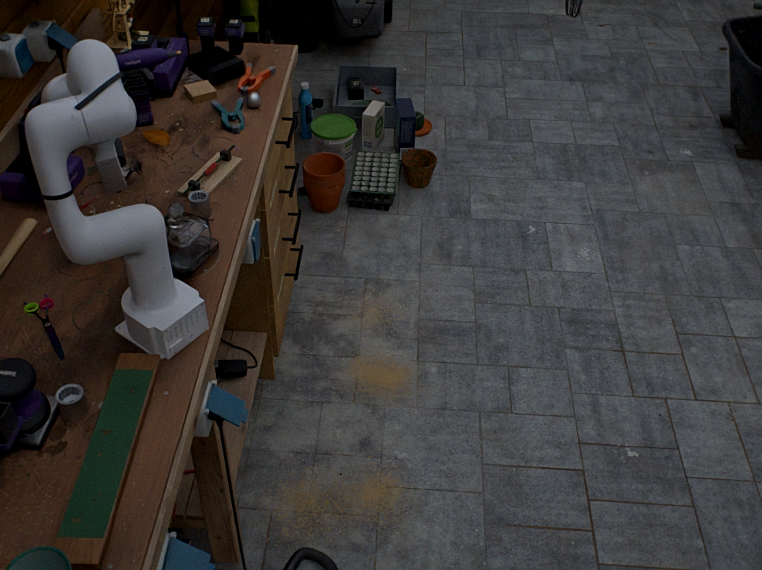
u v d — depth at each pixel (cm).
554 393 266.5
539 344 282.7
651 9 490.2
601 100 408.4
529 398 264.7
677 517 232.9
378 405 261.7
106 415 141.0
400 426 255.5
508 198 345.9
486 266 313.0
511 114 397.0
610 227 332.1
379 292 301.2
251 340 251.6
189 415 144.0
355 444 250.1
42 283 168.8
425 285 304.4
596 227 332.0
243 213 187.4
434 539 226.7
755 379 272.3
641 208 342.0
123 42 240.1
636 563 222.2
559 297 300.6
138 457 137.1
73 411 140.5
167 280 149.7
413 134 355.4
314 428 254.4
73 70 133.0
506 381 270.0
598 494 238.2
